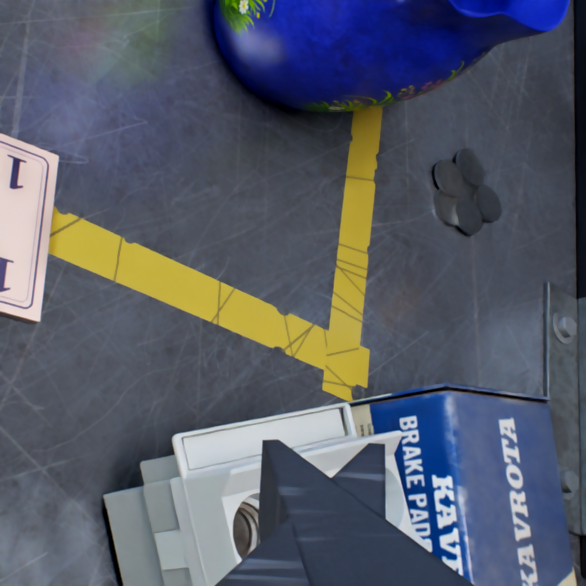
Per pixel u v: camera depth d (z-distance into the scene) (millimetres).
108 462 387
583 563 566
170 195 440
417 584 80
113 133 429
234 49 468
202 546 341
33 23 416
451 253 563
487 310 572
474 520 428
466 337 553
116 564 378
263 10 442
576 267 646
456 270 562
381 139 548
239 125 479
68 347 388
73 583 365
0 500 355
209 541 339
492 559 429
